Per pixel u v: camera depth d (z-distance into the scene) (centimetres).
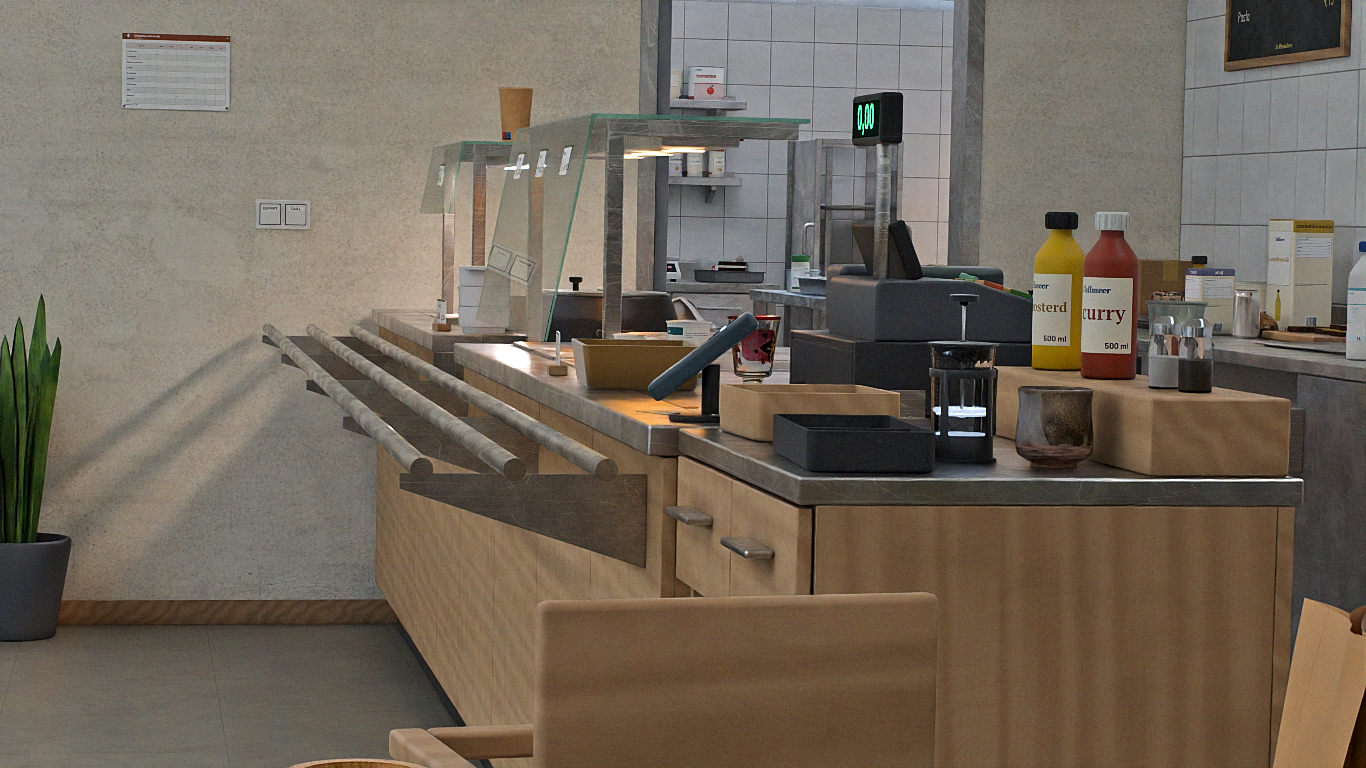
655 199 857.3
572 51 844.8
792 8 1338.9
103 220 823.8
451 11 837.9
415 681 740.8
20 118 818.1
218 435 833.1
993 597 313.7
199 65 825.6
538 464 501.4
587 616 204.7
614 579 420.4
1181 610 317.5
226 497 834.5
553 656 204.1
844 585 310.6
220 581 835.6
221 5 826.2
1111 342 352.8
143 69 822.9
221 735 658.9
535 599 503.0
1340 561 606.8
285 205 831.6
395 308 840.0
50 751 635.2
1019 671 314.7
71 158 821.3
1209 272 755.7
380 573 820.2
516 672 527.0
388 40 835.2
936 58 1352.4
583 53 845.4
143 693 713.9
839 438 314.5
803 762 210.4
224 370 832.3
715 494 353.1
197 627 829.0
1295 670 140.1
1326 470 614.4
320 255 835.3
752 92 1337.9
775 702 209.5
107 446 827.7
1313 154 781.4
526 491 391.5
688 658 207.2
